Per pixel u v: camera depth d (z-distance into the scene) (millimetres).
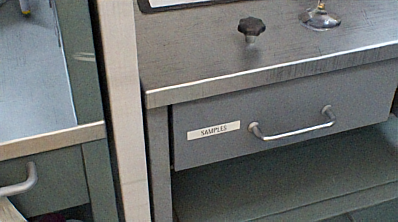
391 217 1369
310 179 1346
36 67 800
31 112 725
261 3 885
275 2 888
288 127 858
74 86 669
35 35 864
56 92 757
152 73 741
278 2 888
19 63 807
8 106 734
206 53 777
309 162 1390
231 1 885
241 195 1306
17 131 697
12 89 761
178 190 1316
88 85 675
